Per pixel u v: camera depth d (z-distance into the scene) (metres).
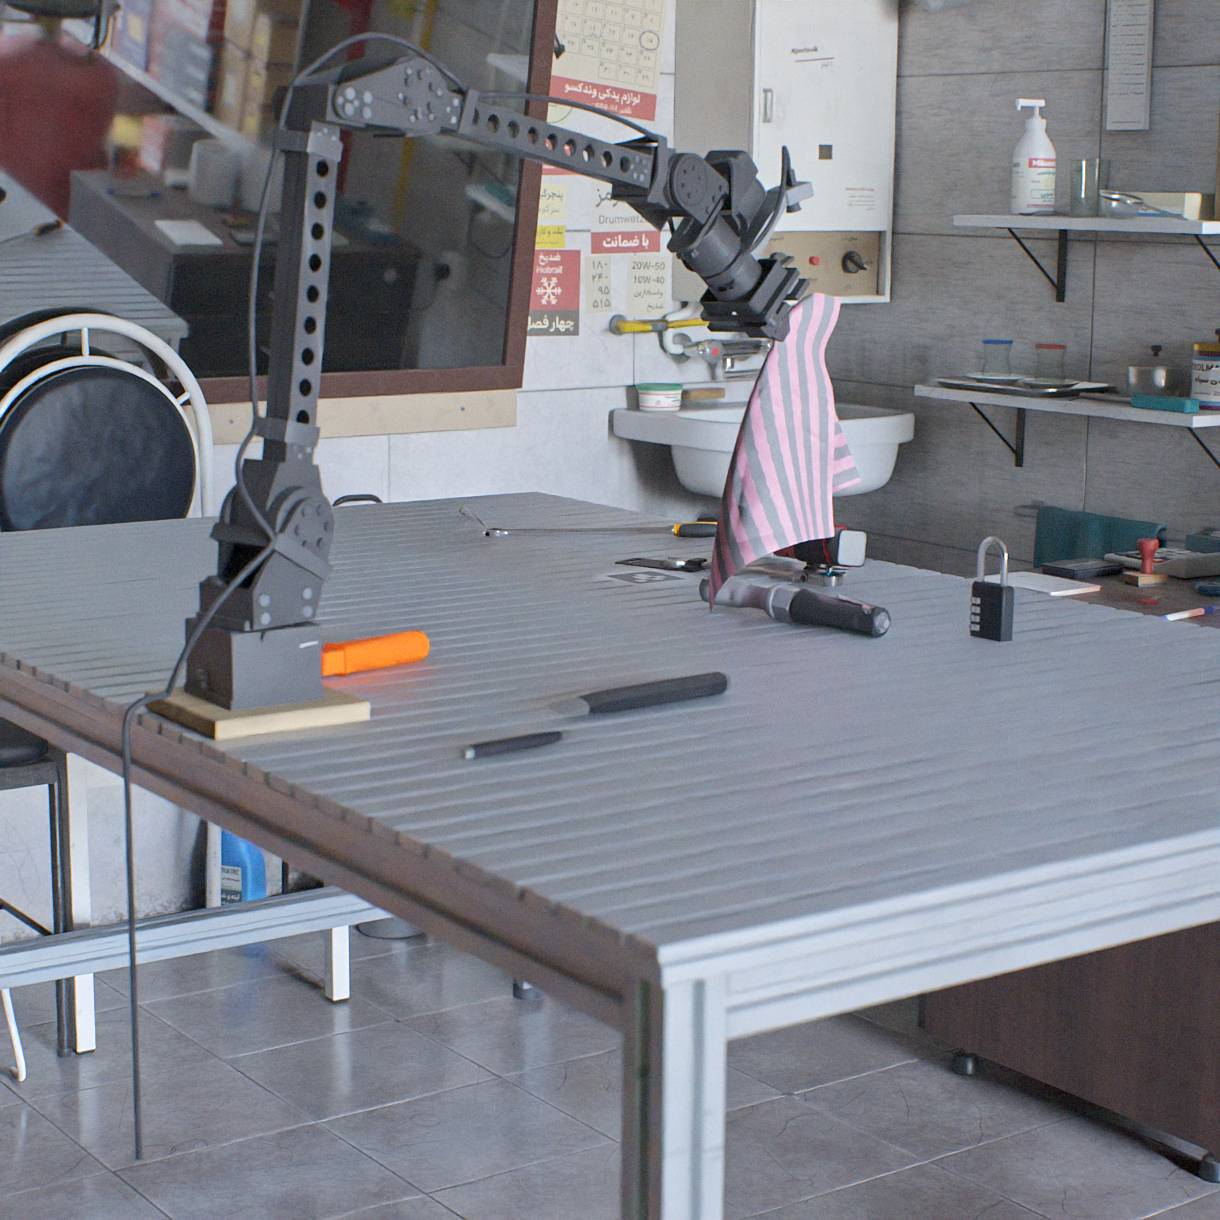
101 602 2.656
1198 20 3.916
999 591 2.476
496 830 1.750
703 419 4.507
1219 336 3.864
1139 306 4.081
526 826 1.765
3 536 3.136
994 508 4.411
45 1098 3.298
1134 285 4.085
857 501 4.717
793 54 4.339
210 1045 3.511
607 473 4.538
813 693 2.234
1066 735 2.066
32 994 3.718
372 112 2.070
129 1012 3.644
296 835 1.925
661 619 2.592
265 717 2.034
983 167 4.347
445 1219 2.932
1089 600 3.190
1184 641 2.500
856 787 1.892
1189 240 3.978
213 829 3.992
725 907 1.566
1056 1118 3.273
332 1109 3.275
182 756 2.042
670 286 4.557
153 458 3.794
